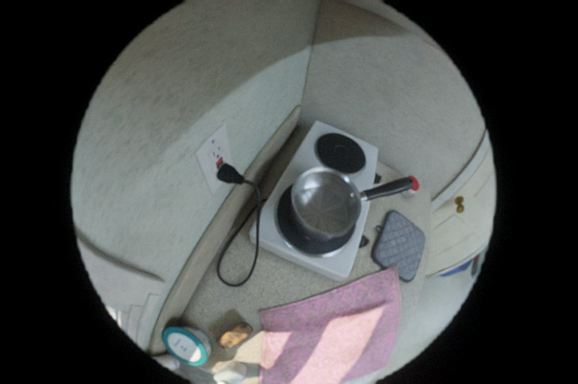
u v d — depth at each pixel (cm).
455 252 78.5
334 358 29.2
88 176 7.7
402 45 28.7
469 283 105.5
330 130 56.7
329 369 27.0
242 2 12.5
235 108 27.8
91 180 8.3
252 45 21.7
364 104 52.3
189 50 12.8
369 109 52.8
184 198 25.2
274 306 37.0
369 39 33.3
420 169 58.6
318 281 40.9
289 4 20.3
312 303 37.6
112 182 11.4
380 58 36.8
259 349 30.5
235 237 44.6
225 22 13.8
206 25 11.9
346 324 32.8
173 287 28.5
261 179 53.8
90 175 8.0
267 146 48.4
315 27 37.3
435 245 85.9
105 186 10.5
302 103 63.2
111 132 9.3
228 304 36.0
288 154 59.5
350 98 53.1
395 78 39.3
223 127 26.5
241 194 43.1
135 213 16.0
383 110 50.3
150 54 8.7
